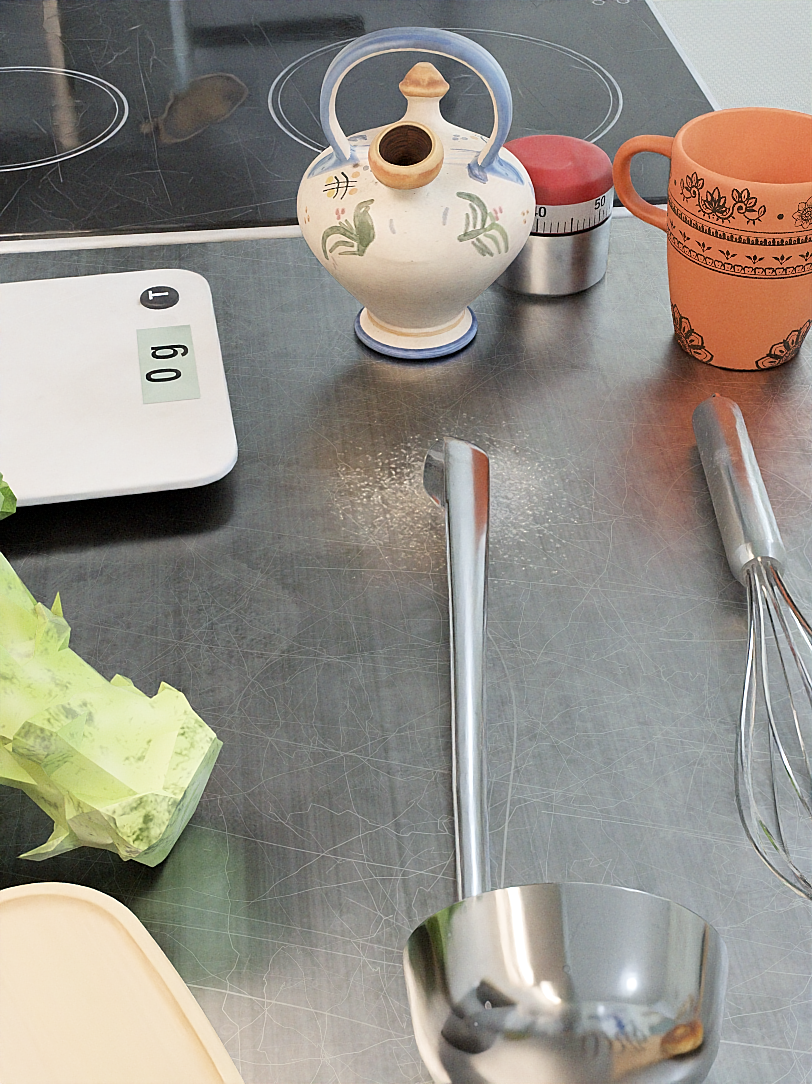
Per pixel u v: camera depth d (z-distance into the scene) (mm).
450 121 896
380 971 453
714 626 567
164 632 566
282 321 734
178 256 783
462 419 671
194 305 711
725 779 510
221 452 622
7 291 721
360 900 473
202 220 804
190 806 468
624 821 496
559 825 495
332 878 479
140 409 646
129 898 474
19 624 458
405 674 549
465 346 716
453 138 682
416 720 531
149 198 823
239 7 1035
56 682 451
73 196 825
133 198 823
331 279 764
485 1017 367
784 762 455
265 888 476
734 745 522
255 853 487
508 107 645
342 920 467
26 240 796
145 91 930
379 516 619
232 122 896
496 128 648
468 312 728
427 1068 392
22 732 433
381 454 651
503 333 725
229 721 531
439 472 627
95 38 994
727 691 541
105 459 619
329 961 456
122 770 444
